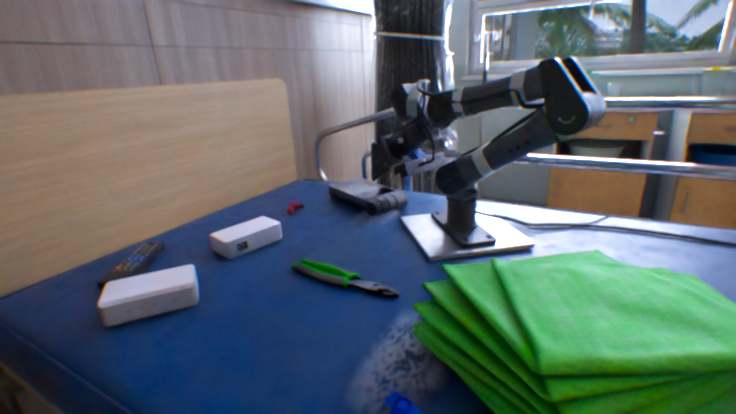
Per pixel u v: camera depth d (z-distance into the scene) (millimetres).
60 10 872
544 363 327
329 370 484
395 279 678
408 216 929
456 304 471
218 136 1133
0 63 797
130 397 461
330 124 1804
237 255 794
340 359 501
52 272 817
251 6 1326
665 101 844
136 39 1019
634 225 855
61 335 574
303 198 1136
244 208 1071
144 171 959
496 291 466
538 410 357
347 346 524
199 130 1077
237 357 512
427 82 836
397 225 909
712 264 671
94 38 936
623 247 755
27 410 727
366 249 795
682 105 830
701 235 786
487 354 407
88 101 836
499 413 401
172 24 1097
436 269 704
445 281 528
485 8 2667
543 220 907
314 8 1604
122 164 912
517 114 2727
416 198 1095
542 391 333
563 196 2249
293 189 1233
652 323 390
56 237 816
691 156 2062
